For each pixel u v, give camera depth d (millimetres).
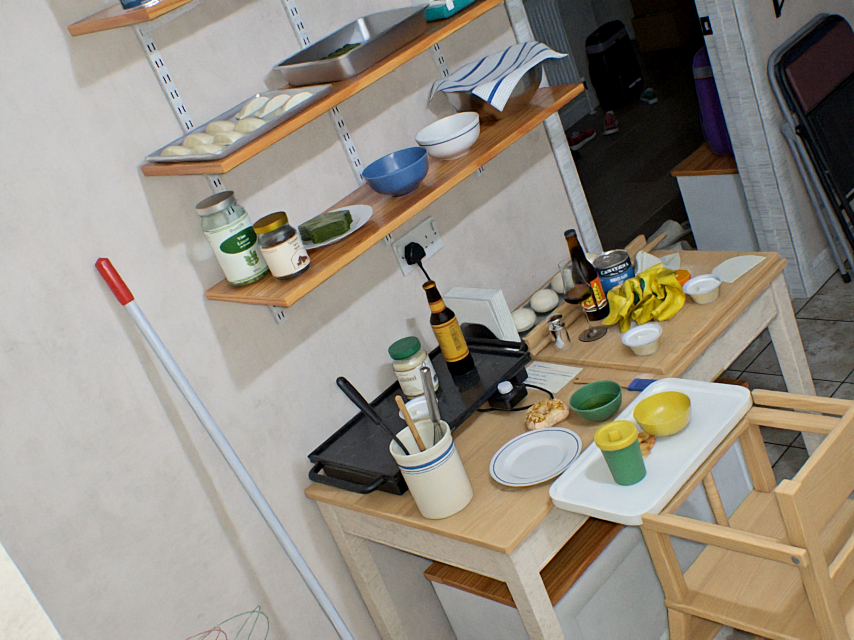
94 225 2243
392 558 2820
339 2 2608
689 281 2701
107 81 2245
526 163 3058
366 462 2485
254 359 2508
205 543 2456
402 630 2768
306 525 2634
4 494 2160
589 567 2551
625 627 2657
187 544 2427
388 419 2618
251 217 2481
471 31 2891
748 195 3984
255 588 2551
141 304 2319
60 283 2204
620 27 6563
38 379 2188
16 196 2140
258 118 2286
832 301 3986
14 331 2152
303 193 2570
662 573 2122
